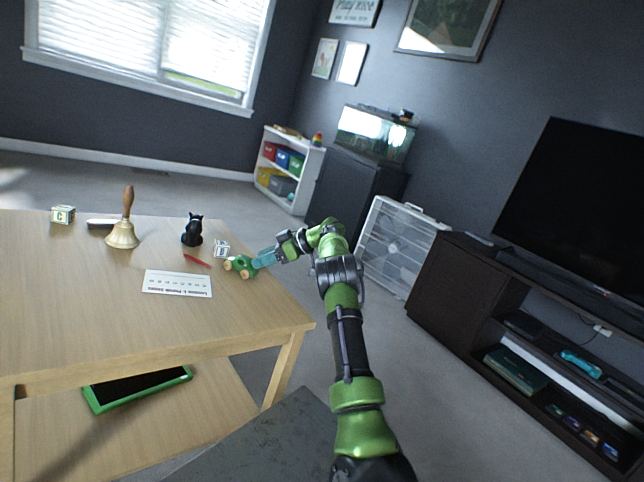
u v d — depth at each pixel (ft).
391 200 7.945
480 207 7.418
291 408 2.647
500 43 7.125
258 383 4.389
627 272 5.007
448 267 6.328
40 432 2.681
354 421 1.523
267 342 2.847
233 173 12.298
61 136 9.131
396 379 5.271
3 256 2.510
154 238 3.408
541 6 6.573
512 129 6.948
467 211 7.630
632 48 5.604
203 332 2.435
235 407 3.410
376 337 6.127
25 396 1.908
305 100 11.884
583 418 5.431
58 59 8.349
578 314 6.126
